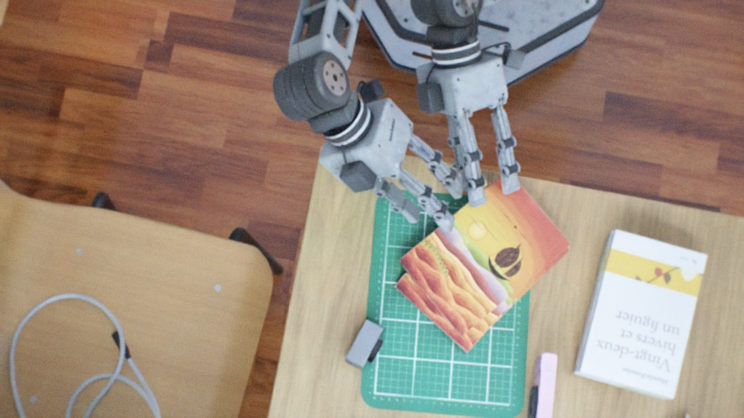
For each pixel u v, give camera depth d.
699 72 2.636
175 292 2.085
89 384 2.055
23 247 2.086
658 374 1.717
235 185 2.582
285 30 2.648
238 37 2.644
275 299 2.537
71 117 2.608
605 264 1.760
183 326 2.075
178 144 2.598
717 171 2.595
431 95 1.678
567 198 1.824
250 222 2.567
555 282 1.800
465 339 1.761
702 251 1.810
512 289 1.764
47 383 2.055
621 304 1.735
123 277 2.090
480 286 1.762
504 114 1.710
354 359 1.726
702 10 2.663
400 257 1.803
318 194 1.823
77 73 2.627
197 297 2.084
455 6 1.641
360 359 1.726
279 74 1.567
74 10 2.653
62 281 2.088
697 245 1.812
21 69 2.627
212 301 2.083
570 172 2.592
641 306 1.735
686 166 2.596
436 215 1.662
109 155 2.593
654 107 2.620
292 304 1.791
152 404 2.037
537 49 2.400
